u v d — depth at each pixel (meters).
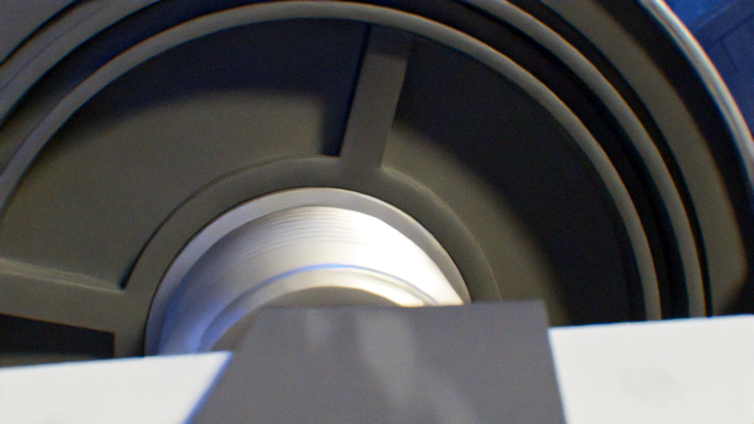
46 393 0.053
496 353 0.051
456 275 0.113
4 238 0.111
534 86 0.108
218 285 0.094
